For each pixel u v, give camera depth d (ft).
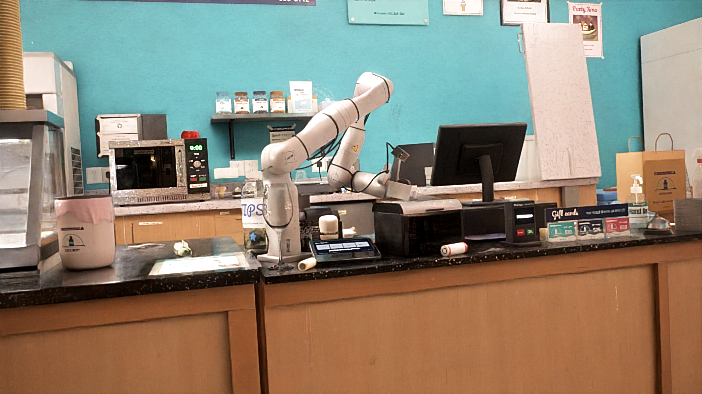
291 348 4.932
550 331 5.611
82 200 4.748
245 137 12.677
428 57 13.794
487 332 5.428
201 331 4.474
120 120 11.814
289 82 12.914
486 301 5.419
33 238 4.756
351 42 13.280
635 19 15.360
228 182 12.597
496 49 14.272
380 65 13.476
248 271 4.400
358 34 13.321
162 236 10.289
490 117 14.262
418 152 13.033
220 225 10.556
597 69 15.068
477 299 5.394
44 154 5.158
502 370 5.478
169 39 12.215
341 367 5.053
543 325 5.589
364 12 13.263
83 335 4.248
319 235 6.355
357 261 5.269
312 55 13.042
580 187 12.592
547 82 12.446
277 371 4.903
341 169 6.293
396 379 5.193
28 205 4.868
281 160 5.429
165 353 4.405
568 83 12.582
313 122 5.707
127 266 4.915
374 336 5.129
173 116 12.266
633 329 5.873
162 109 12.204
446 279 5.236
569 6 14.804
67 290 4.064
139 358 4.355
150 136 10.805
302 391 4.964
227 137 12.574
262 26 12.732
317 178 13.044
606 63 15.139
